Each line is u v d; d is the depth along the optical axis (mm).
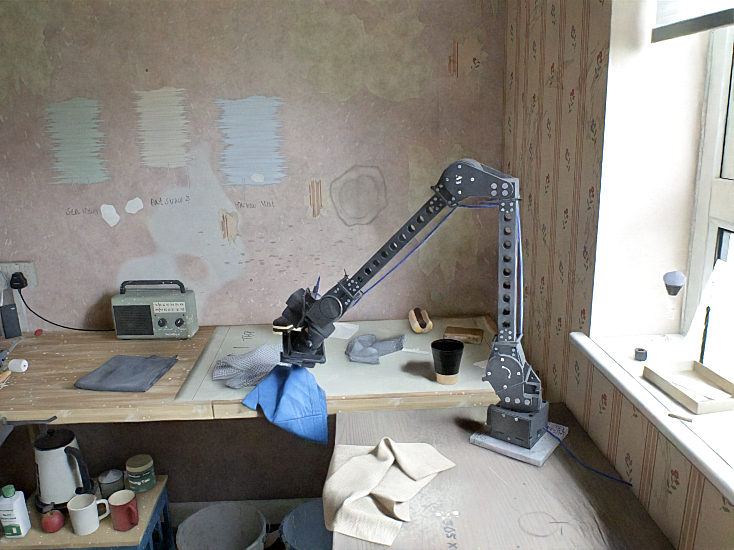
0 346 1803
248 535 1900
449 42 1772
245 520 1895
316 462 2117
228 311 1960
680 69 1093
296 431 1404
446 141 1847
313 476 2131
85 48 1734
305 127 1819
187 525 1815
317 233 1905
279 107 1801
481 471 1112
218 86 1778
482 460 1148
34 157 1808
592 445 1185
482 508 1006
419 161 1859
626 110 1109
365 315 1982
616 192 1148
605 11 1086
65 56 1737
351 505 1018
